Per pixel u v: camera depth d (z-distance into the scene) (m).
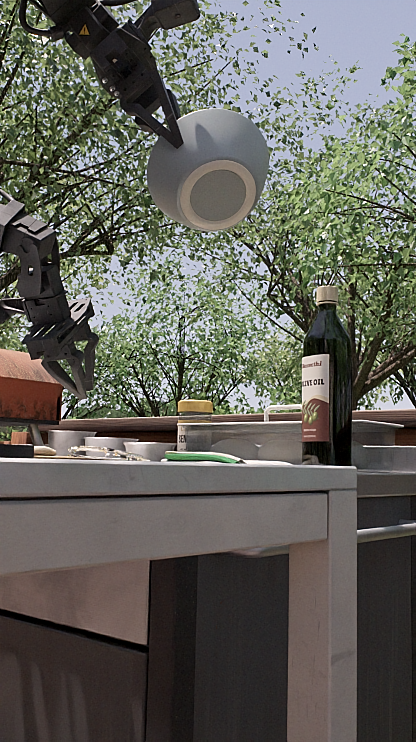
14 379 1.625
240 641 0.796
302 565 0.483
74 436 1.553
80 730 0.783
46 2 0.745
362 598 1.015
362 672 1.003
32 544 0.305
